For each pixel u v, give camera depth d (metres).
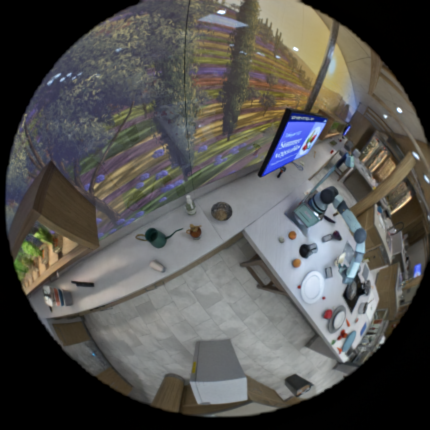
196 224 0.903
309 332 0.963
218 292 1.383
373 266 1.128
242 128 0.684
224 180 1.054
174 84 0.302
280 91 0.548
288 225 0.967
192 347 0.895
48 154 0.126
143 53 0.145
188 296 1.313
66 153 0.197
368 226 1.316
